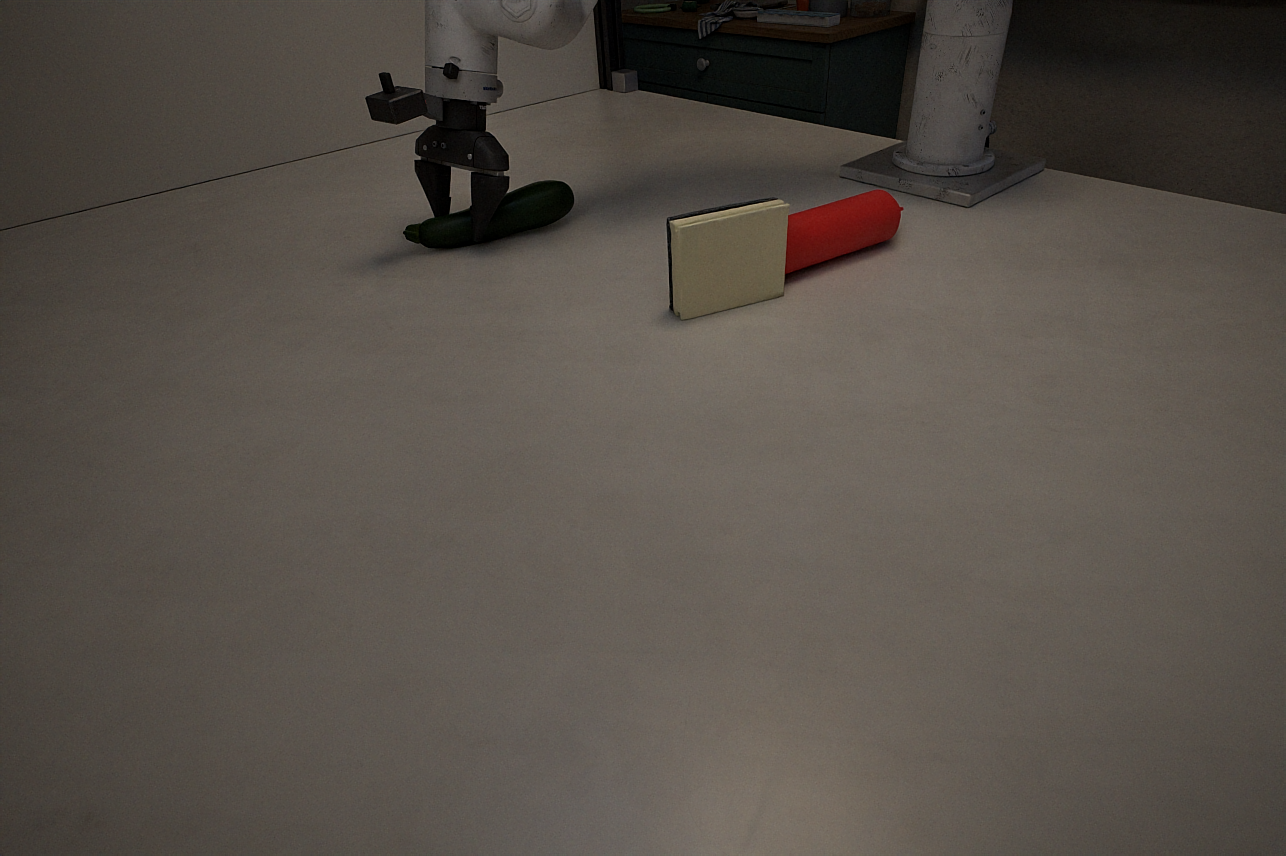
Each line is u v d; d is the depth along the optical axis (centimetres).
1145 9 175.4
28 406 63.6
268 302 78.1
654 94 147.3
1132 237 79.7
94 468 55.9
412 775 34.8
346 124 125.0
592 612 42.1
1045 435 52.9
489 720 36.9
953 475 50.0
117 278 85.6
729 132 121.9
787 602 41.9
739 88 222.0
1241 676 36.7
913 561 43.9
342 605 43.5
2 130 97.6
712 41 222.1
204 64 108.9
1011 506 47.3
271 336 71.8
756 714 36.4
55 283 85.4
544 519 48.6
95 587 45.8
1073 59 190.6
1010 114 207.5
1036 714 35.6
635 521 48.0
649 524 47.7
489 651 40.3
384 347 68.7
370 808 33.6
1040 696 36.4
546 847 31.9
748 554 45.1
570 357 65.4
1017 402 56.4
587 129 128.3
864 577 43.1
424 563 46.0
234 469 54.8
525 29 73.5
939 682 37.3
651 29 238.0
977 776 33.3
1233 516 45.5
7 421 61.9
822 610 41.4
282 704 38.3
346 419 59.4
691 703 37.1
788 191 97.3
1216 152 176.8
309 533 48.7
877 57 211.1
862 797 32.9
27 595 45.6
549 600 43.0
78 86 100.7
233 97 112.9
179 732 37.3
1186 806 31.8
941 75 89.4
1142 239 79.1
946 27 86.6
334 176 113.7
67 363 69.5
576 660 39.5
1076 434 52.8
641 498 49.8
